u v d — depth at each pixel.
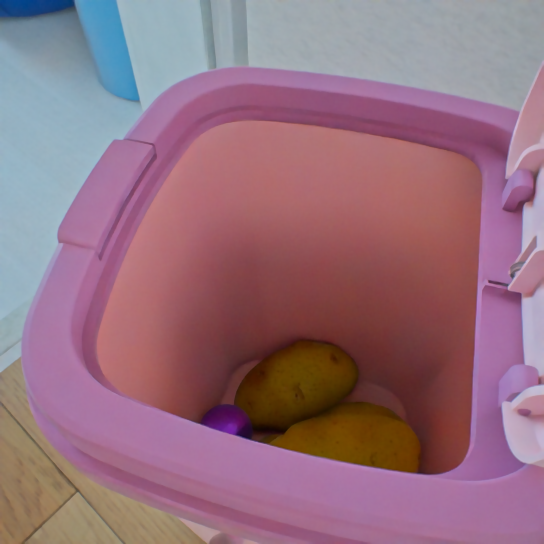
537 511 0.158
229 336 0.459
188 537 0.431
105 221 0.219
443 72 0.340
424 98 0.266
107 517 0.439
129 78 0.710
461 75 0.333
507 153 0.260
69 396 0.177
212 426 0.416
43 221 0.616
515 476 0.163
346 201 0.339
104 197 0.225
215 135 0.305
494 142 0.261
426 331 0.406
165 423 0.172
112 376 0.266
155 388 0.332
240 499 0.163
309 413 0.438
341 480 0.162
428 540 0.156
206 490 0.165
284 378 0.437
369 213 0.342
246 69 0.278
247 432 0.422
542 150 0.226
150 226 0.286
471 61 0.323
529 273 0.201
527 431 0.172
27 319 0.194
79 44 0.814
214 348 0.438
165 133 0.253
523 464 0.178
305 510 0.159
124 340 0.277
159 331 0.325
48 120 0.715
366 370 0.485
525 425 0.174
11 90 0.751
